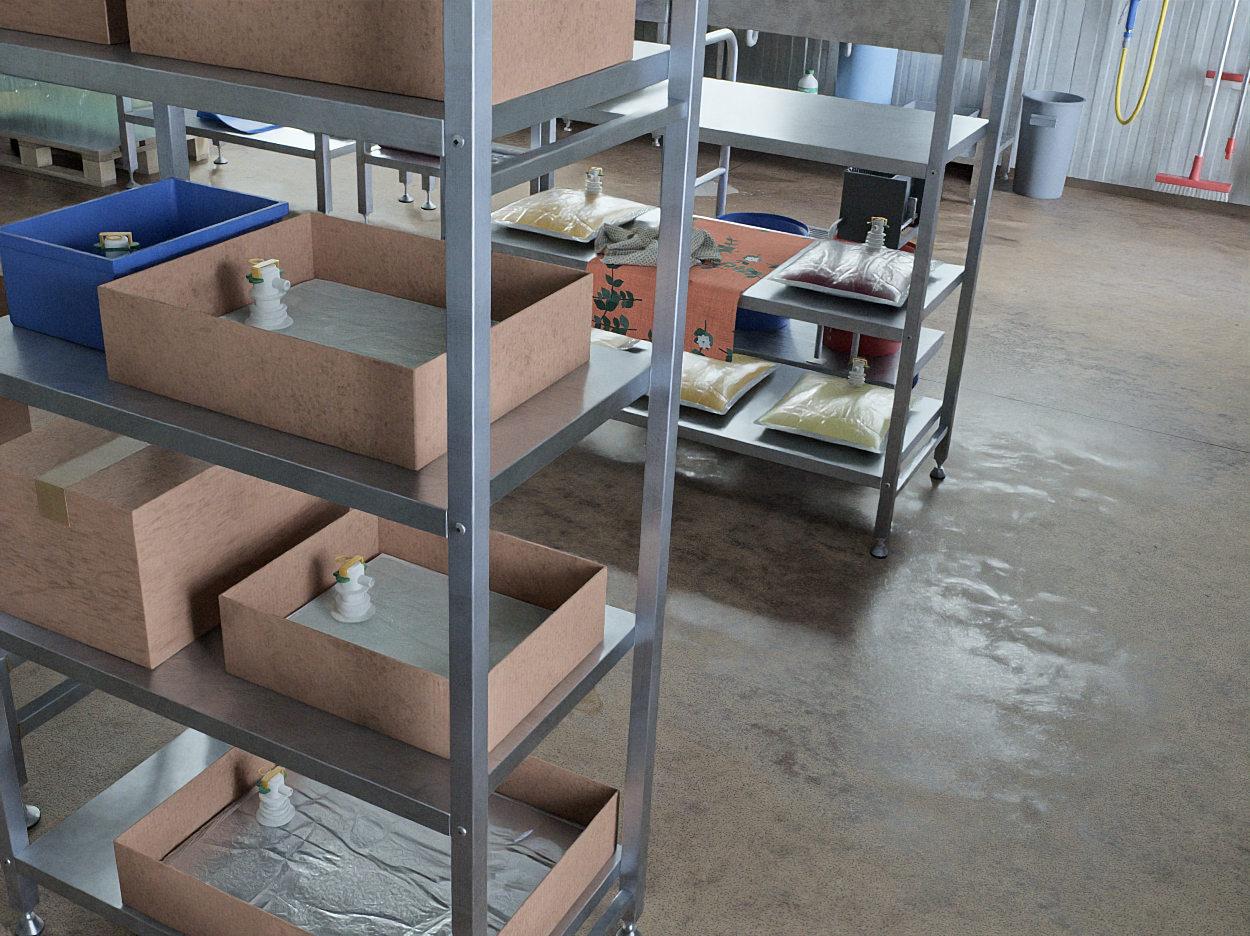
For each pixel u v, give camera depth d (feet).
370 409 4.573
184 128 6.277
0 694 6.129
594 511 10.829
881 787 8.008
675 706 8.609
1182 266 17.315
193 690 5.470
